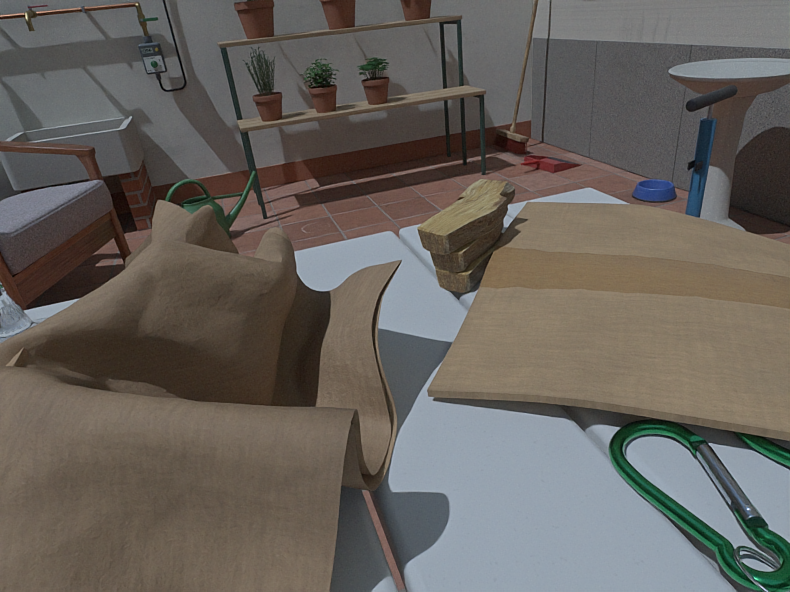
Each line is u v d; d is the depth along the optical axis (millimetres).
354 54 3079
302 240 2421
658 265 325
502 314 306
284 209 2832
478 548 190
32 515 152
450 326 320
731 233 400
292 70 3007
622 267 326
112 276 2264
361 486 188
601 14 2767
